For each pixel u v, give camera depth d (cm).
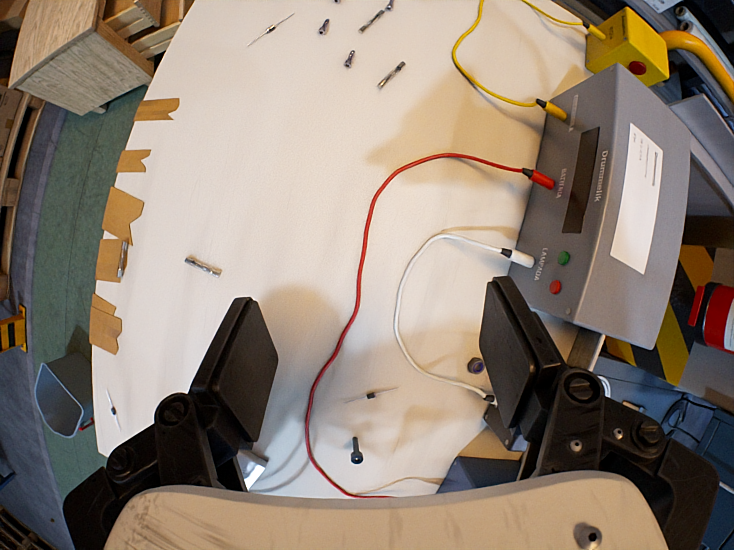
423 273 31.3
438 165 30.1
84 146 99.9
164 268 28.7
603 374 74.3
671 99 111.6
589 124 22.4
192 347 30.0
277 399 31.5
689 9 59.4
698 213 56.9
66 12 44.6
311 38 27.1
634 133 19.2
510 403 7.8
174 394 6.9
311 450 32.7
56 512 119.9
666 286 21.4
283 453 32.4
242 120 27.7
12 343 95.2
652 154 19.6
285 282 30.1
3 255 96.9
